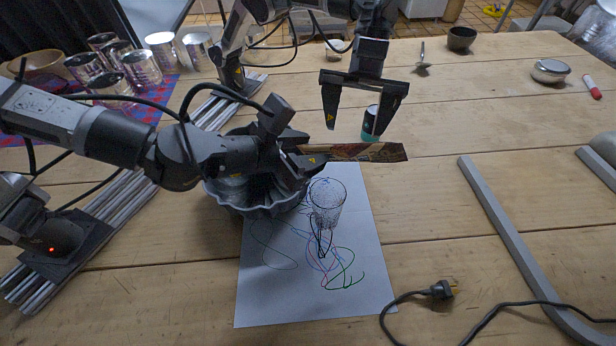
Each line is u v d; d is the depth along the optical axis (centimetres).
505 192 61.2
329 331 44.0
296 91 89.2
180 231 56.4
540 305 45.8
